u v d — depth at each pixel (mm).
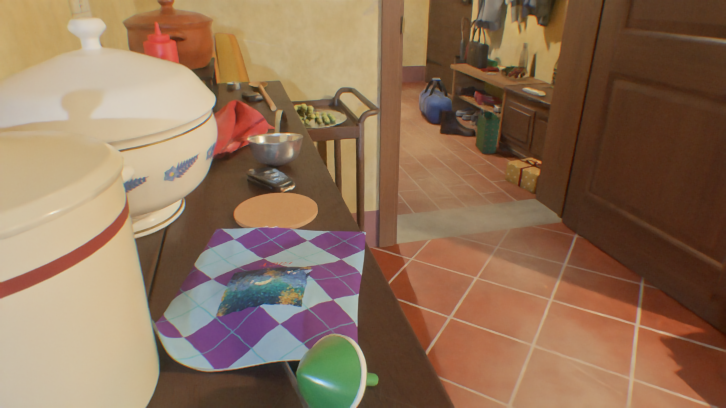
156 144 450
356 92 1799
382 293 432
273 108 1043
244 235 525
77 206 232
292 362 354
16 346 225
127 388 290
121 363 281
